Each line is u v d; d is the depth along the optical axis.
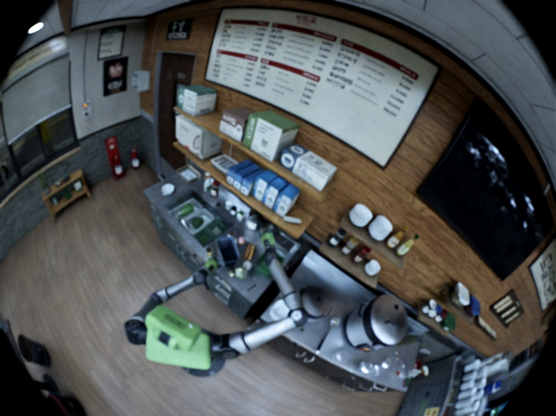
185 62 1.477
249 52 1.030
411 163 0.867
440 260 0.964
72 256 1.392
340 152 1.086
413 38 0.517
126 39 1.310
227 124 1.149
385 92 0.764
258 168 1.430
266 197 1.318
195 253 1.384
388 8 0.429
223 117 1.136
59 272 1.139
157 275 1.831
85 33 0.664
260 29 0.896
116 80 1.659
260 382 1.348
